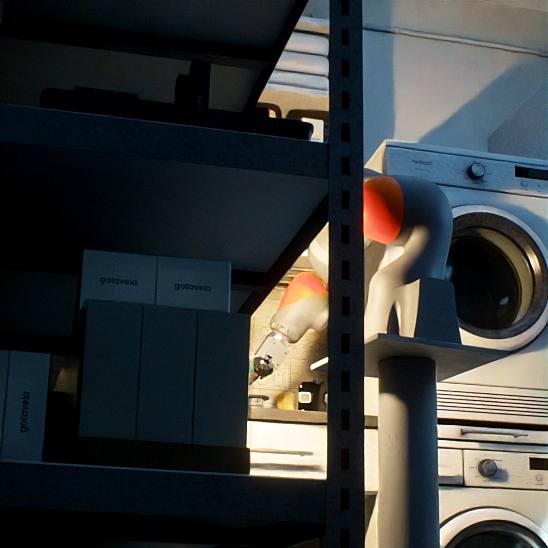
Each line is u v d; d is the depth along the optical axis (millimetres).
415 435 2422
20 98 1823
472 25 4287
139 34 1613
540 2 4331
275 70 3677
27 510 1306
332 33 1200
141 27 1603
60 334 1889
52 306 1731
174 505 1012
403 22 4216
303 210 1324
